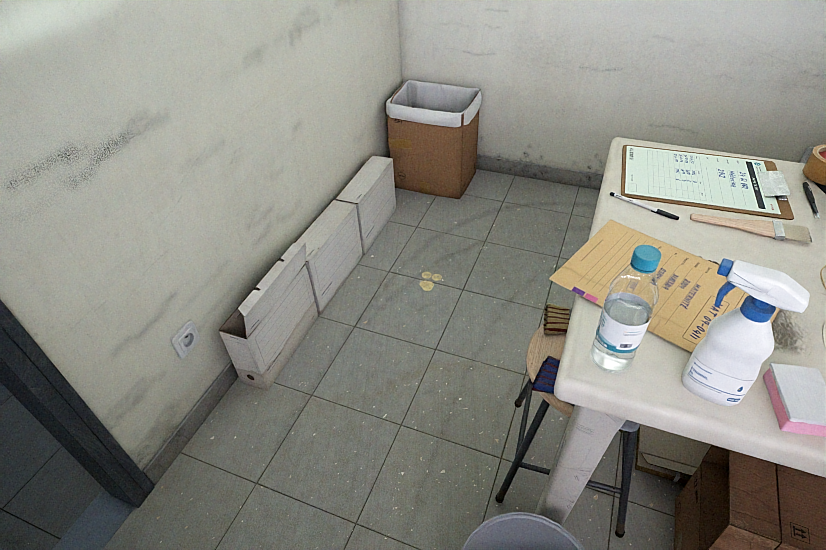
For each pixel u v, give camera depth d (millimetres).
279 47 1511
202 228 1381
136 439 1330
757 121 1975
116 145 1082
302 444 1501
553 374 1097
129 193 1140
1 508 1395
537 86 2196
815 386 714
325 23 1706
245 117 1441
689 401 739
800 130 1941
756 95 1920
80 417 1140
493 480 1404
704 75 1940
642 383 764
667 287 893
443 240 2163
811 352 795
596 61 2047
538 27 2044
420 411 1568
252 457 1477
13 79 871
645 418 750
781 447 690
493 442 1486
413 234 2199
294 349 1747
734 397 711
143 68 1101
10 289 945
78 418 1134
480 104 2267
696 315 844
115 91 1052
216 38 1274
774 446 693
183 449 1502
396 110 2166
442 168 2290
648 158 1212
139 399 1308
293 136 1681
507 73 2207
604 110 2158
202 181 1341
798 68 1819
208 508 1374
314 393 1628
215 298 1498
